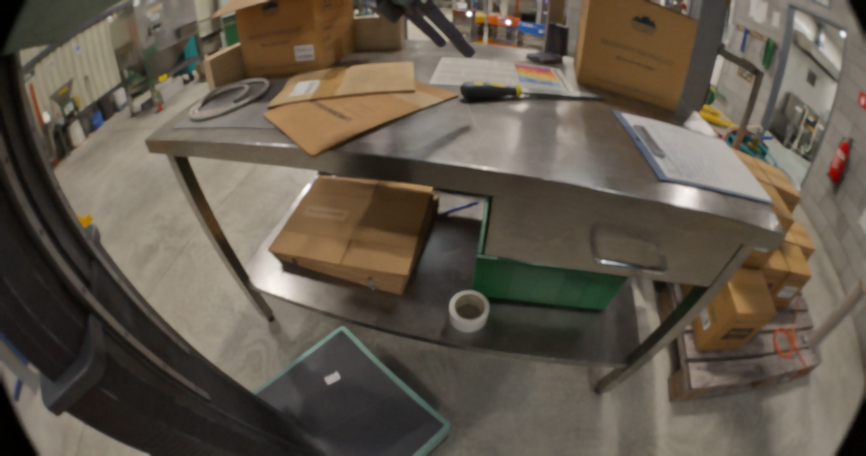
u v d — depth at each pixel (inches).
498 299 34.42
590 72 24.42
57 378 2.64
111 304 6.35
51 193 4.21
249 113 20.42
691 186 14.21
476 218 44.01
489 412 33.32
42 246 3.04
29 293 2.16
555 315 32.61
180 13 107.32
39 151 3.35
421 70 25.83
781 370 23.11
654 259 16.26
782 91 102.52
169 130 20.26
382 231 38.55
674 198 13.36
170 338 10.30
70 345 3.34
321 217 40.26
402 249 36.47
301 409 24.65
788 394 22.55
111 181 71.99
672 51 19.70
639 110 21.90
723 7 19.98
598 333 30.52
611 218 15.28
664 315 39.71
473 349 30.50
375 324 32.03
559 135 17.39
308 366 28.15
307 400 25.43
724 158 17.07
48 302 2.85
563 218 16.10
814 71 74.81
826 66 55.71
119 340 5.67
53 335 2.76
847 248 32.94
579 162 15.32
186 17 112.92
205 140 17.90
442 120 18.31
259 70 28.03
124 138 100.60
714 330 27.87
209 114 20.34
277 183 66.59
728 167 16.11
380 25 30.55
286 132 17.30
